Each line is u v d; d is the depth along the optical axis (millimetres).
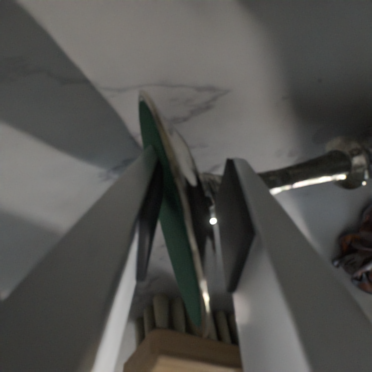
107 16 89
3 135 104
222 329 169
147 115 64
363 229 154
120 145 112
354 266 161
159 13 91
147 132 75
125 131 110
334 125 122
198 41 97
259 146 122
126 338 180
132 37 93
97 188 121
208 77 104
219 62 101
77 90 99
